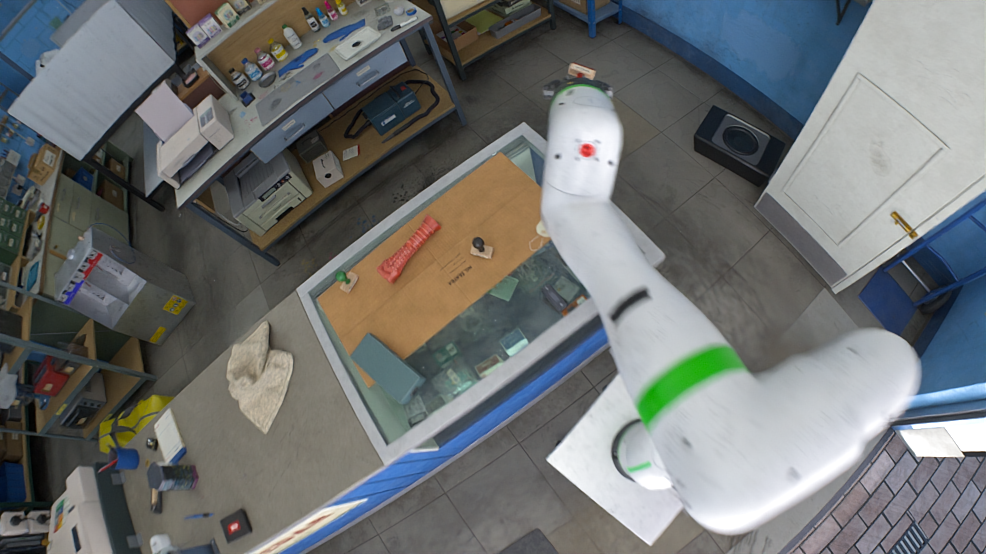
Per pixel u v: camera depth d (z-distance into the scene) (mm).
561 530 1499
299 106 1598
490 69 2512
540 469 1611
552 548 1472
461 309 939
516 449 1662
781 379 318
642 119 2131
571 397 1695
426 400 1309
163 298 2120
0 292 1557
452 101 2169
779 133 1927
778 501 270
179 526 876
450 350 1312
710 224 1833
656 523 800
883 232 1138
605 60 2355
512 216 999
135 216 2951
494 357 1183
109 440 1739
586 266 514
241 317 2216
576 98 519
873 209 1133
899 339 286
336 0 1715
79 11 2180
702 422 316
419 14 1643
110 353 2303
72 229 2099
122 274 1984
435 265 994
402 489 1542
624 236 511
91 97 1809
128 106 2047
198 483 914
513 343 1196
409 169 2322
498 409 1284
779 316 1607
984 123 609
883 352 285
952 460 1138
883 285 1507
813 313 1570
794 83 1648
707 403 322
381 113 2070
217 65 1655
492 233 993
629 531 1440
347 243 2224
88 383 2022
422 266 1000
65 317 1847
